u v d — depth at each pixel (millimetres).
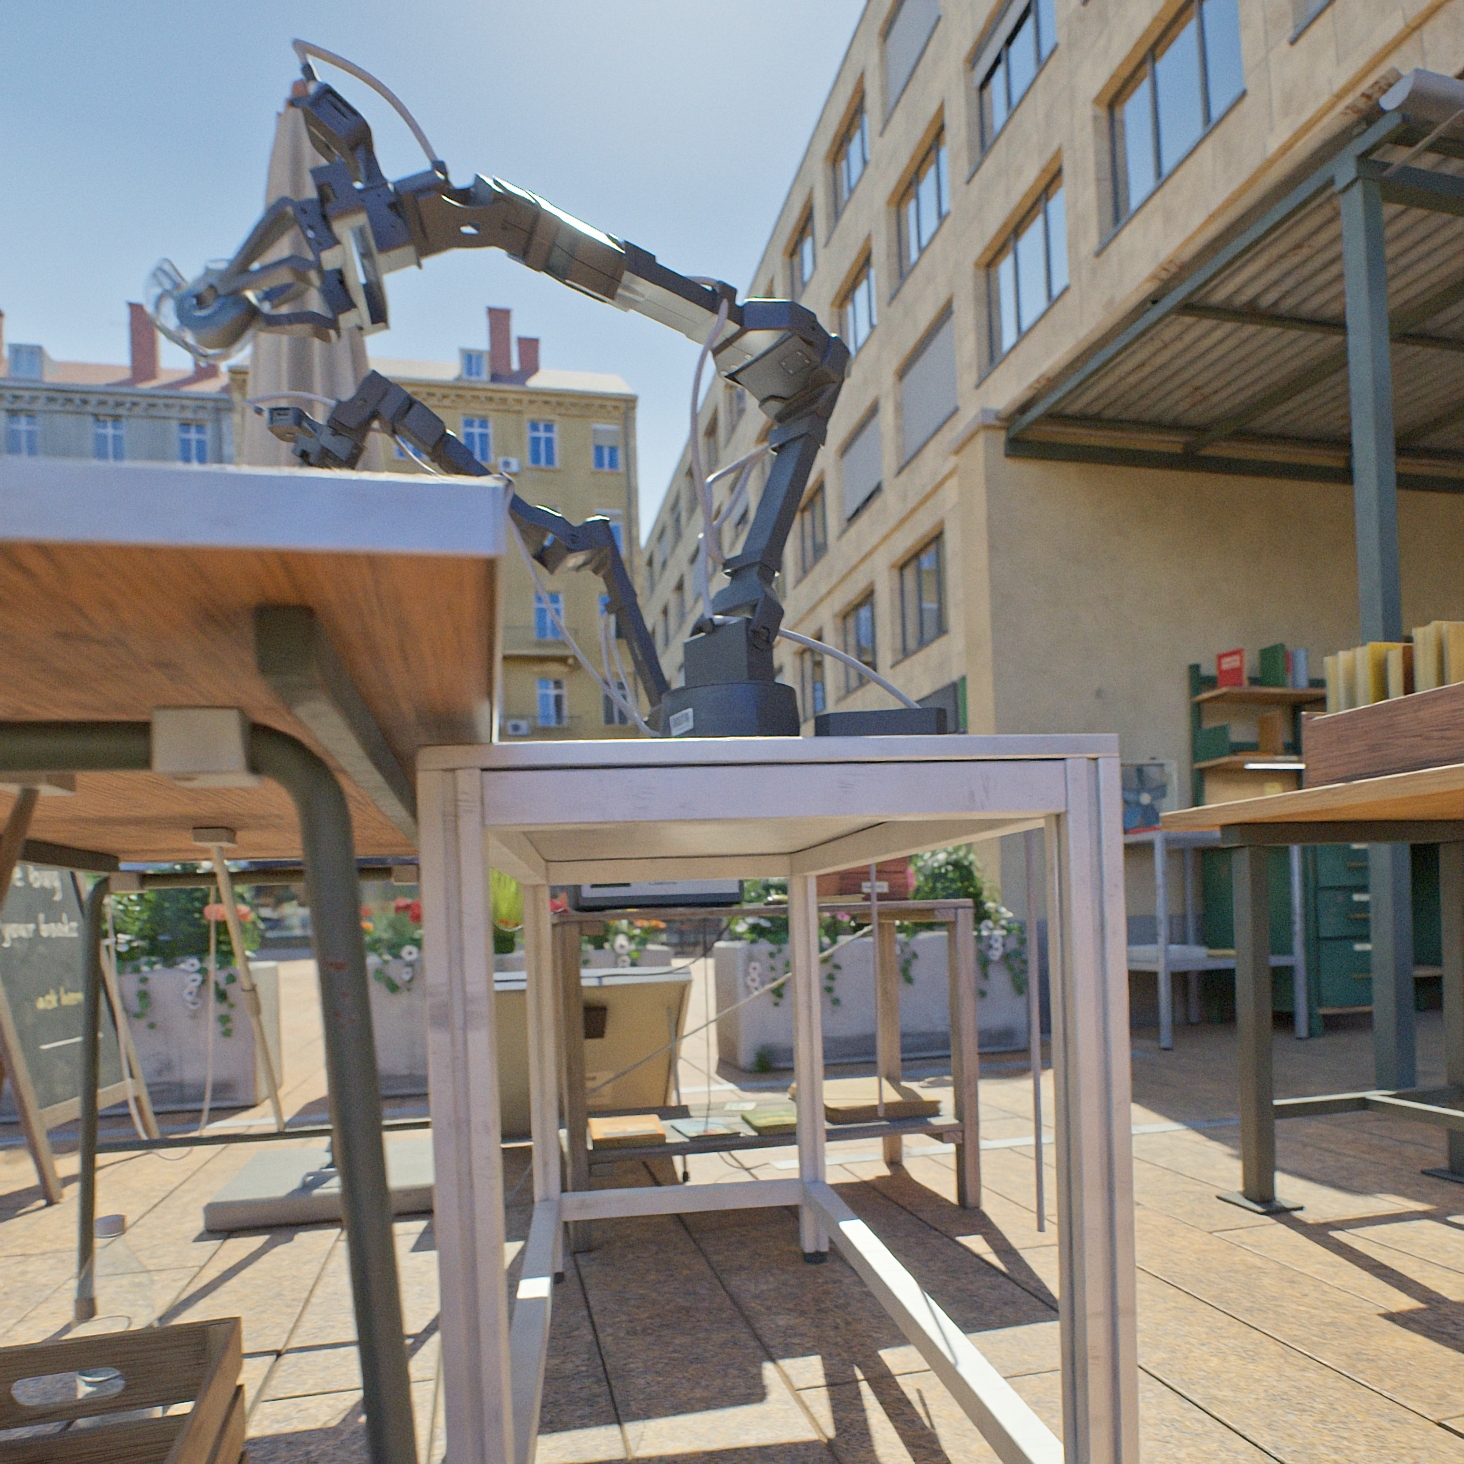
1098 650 4551
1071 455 4475
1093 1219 688
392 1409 486
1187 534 4653
